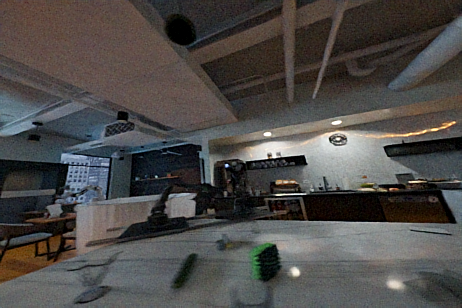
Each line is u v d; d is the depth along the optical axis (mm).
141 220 1630
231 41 1637
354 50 2197
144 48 1375
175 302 380
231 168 3277
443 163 2437
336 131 3073
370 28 1887
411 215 1981
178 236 876
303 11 1390
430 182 2280
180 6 1519
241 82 2730
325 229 825
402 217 2007
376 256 525
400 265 466
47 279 523
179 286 418
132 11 1082
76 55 1398
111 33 1224
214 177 3255
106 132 3392
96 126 4160
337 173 2919
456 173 2362
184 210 1990
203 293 405
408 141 2651
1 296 450
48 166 3604
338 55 2114
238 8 1567
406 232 711
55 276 539
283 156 3347
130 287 450
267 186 3327
